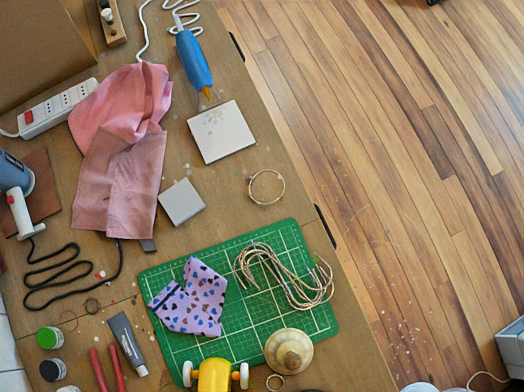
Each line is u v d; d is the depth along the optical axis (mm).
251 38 1786
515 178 1587
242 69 819
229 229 726
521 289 1447
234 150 759
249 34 1793
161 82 762
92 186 744
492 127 1657
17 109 806
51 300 681
